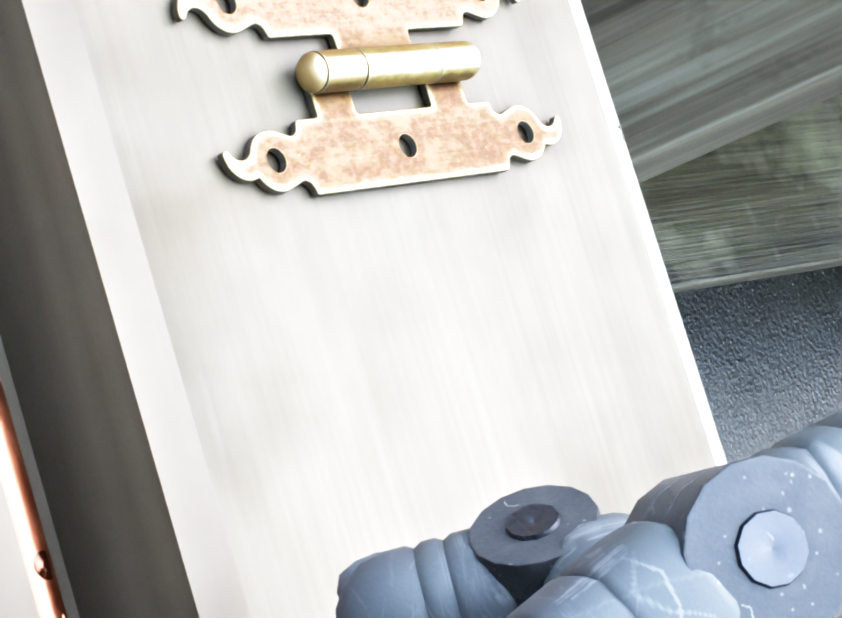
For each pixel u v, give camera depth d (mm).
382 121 396
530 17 434
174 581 305
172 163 365
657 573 220
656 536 222
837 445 229
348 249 385
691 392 434
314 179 381
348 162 388
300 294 375
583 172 432
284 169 378
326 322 377
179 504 306
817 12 765
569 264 421
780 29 774
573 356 415
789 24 772
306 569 359
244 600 309
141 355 309
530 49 432
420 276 395
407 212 397
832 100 1555
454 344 395
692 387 436
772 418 1927
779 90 777
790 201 1489
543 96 430
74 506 317
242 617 308
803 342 1986
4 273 321
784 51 774
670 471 424
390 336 386
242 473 356
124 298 310
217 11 378
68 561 319
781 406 1940
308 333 374
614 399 419
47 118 312
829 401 1987
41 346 318
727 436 1880
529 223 417
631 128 816
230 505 352
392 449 378
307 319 374
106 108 359
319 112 387
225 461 354
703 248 1414
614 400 419
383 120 396
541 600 223
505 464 395
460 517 384
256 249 371
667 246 1391
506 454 396
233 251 368
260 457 359
